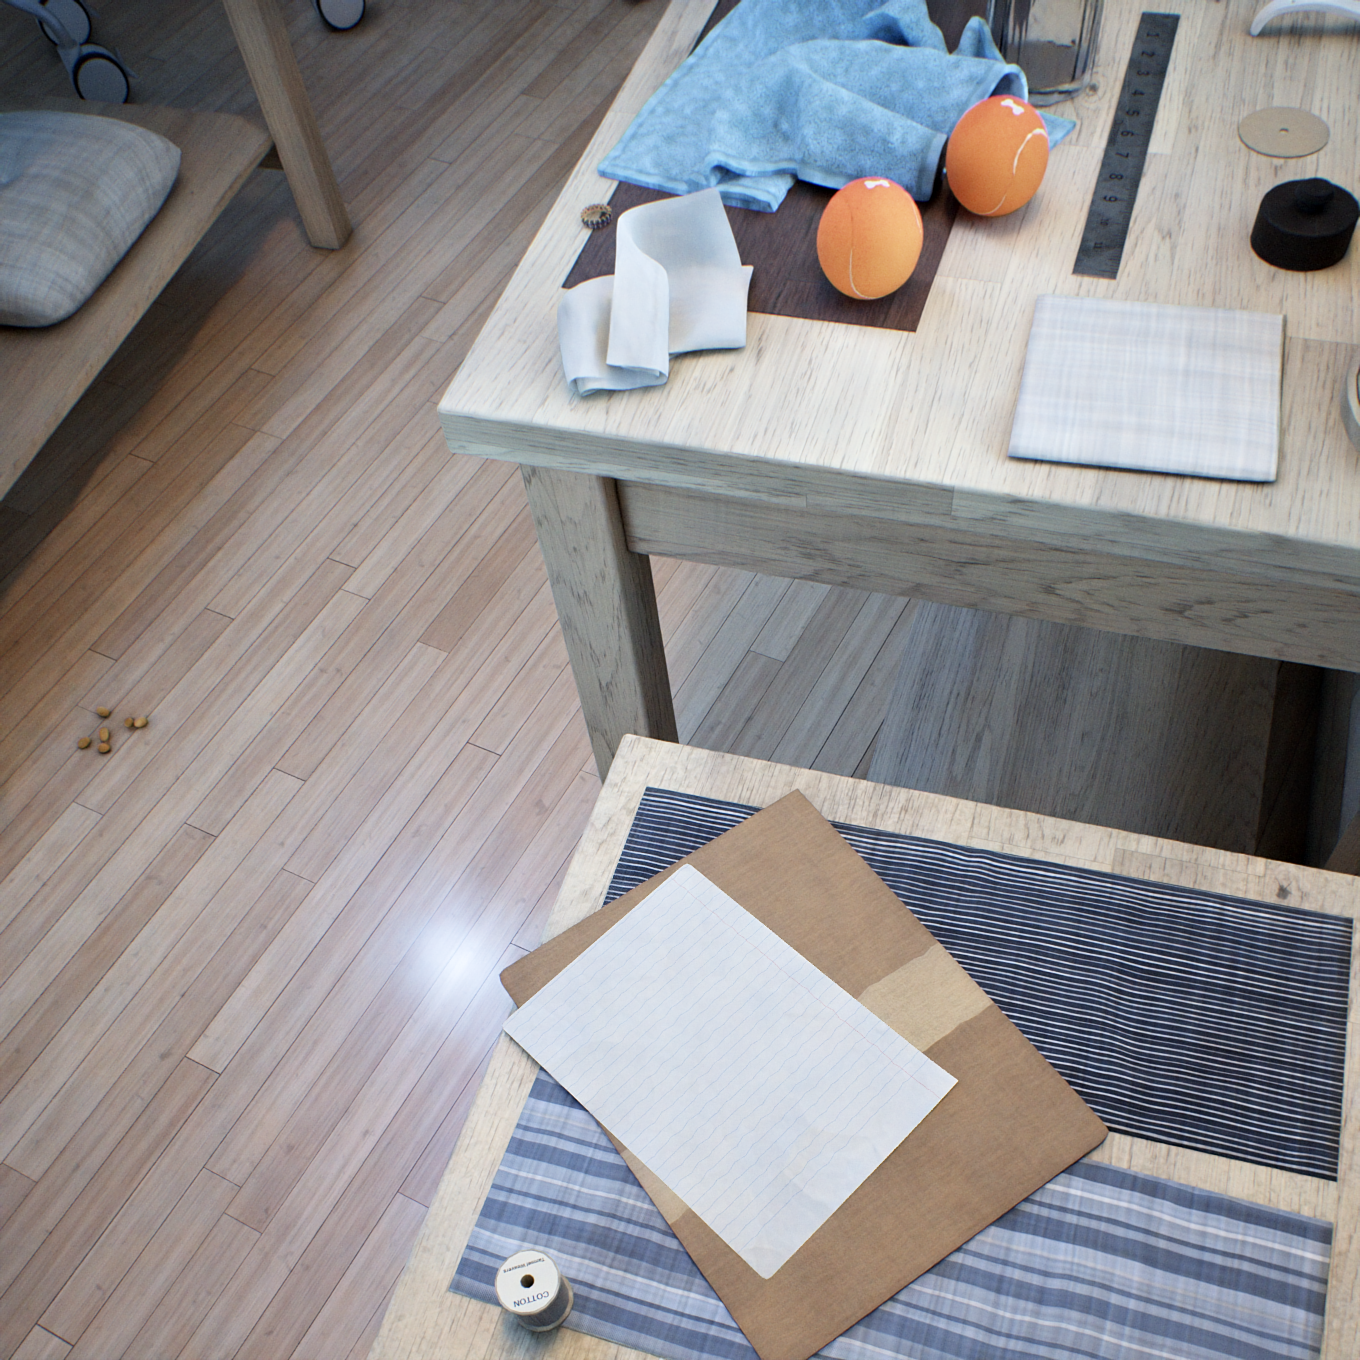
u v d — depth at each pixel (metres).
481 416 0.779
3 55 2.730
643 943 0.728
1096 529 0.721
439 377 2.131
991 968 0.710
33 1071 1.564
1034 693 1.481
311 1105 1.517
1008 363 0.767
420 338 2.183
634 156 0.886
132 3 2.798
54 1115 1.534
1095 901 0.726
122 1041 1.575
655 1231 0.652
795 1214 0.647
